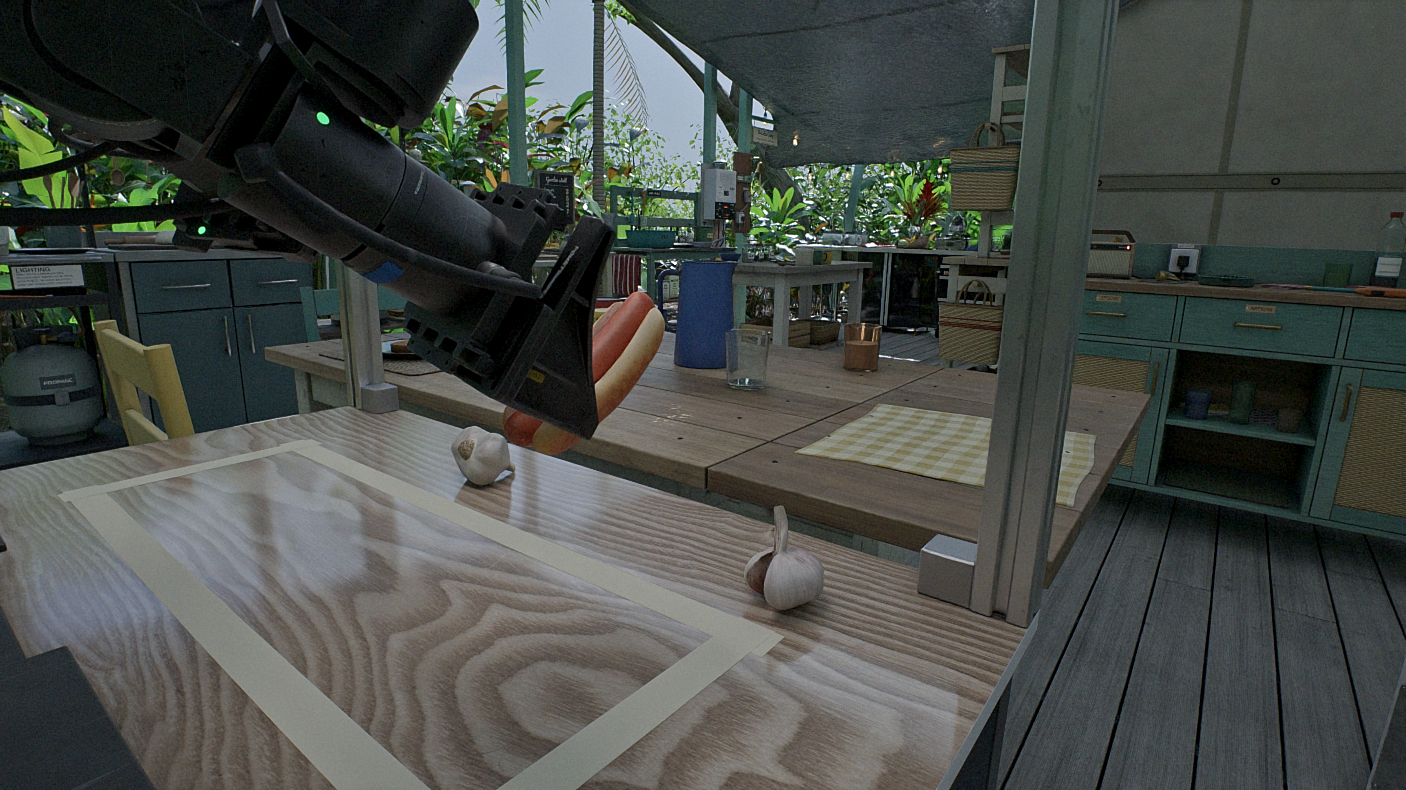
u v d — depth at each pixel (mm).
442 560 561
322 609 484
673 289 5592
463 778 337
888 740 368
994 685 415
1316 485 2078
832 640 460
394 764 344
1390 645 1730
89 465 759
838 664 434
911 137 7026
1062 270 425
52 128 367
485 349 324
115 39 212
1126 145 2806
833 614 492
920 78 5645
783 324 4183
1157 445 2325
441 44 286
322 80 264
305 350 1467
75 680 328
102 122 222
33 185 3852
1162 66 2686
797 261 4305
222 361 2955
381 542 590
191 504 660
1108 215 2892
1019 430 465
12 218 217
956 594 503
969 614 493
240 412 3040
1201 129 2640
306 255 451
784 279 4122
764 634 465
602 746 361
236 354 2994
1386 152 2332
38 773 270
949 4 4532
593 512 663
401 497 689
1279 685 1589
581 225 343
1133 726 1444
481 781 336
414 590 513
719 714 387
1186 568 2151
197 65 226
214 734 360
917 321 7004
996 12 4528
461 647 444
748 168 6811
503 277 304
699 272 1310
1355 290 1977
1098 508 2630
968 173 3036
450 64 296
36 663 339
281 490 700
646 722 379
